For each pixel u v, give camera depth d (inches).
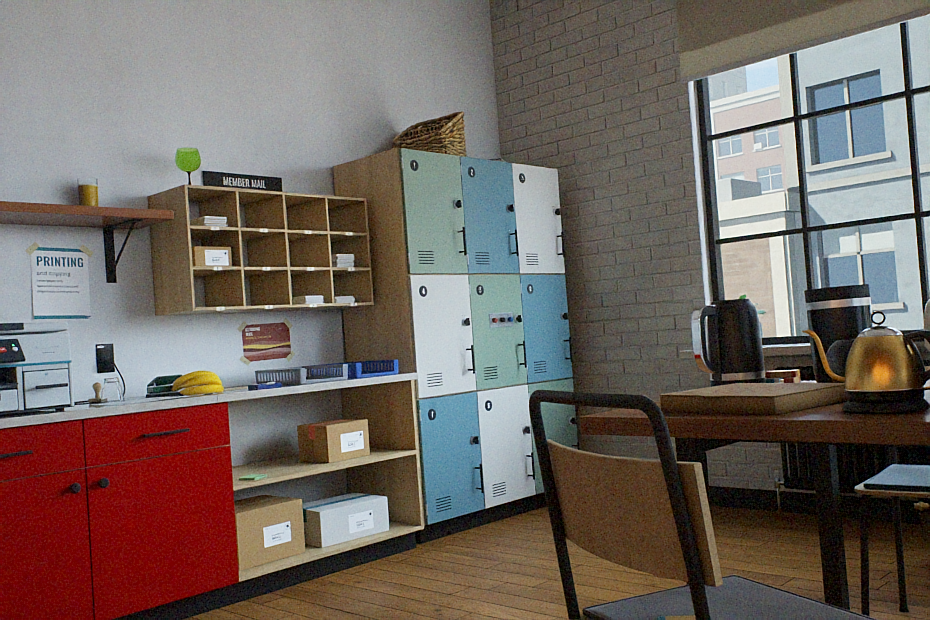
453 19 207.92
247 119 165.80
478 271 178.05
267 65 169.82
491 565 146.42
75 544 116.50
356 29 186.39
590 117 198.24
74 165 142.24
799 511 168.22
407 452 159.76
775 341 174.08
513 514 184.19
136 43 151.18
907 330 157.68
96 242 143.90
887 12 154.34
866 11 156.67
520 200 188.93
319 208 163.40
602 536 55.26
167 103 154.47
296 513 146.13
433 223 169.89
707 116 183.44
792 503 169.09
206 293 156.25
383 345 169.81
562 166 204.07
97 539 118.56
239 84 165.09
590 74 197.83
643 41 188.34
